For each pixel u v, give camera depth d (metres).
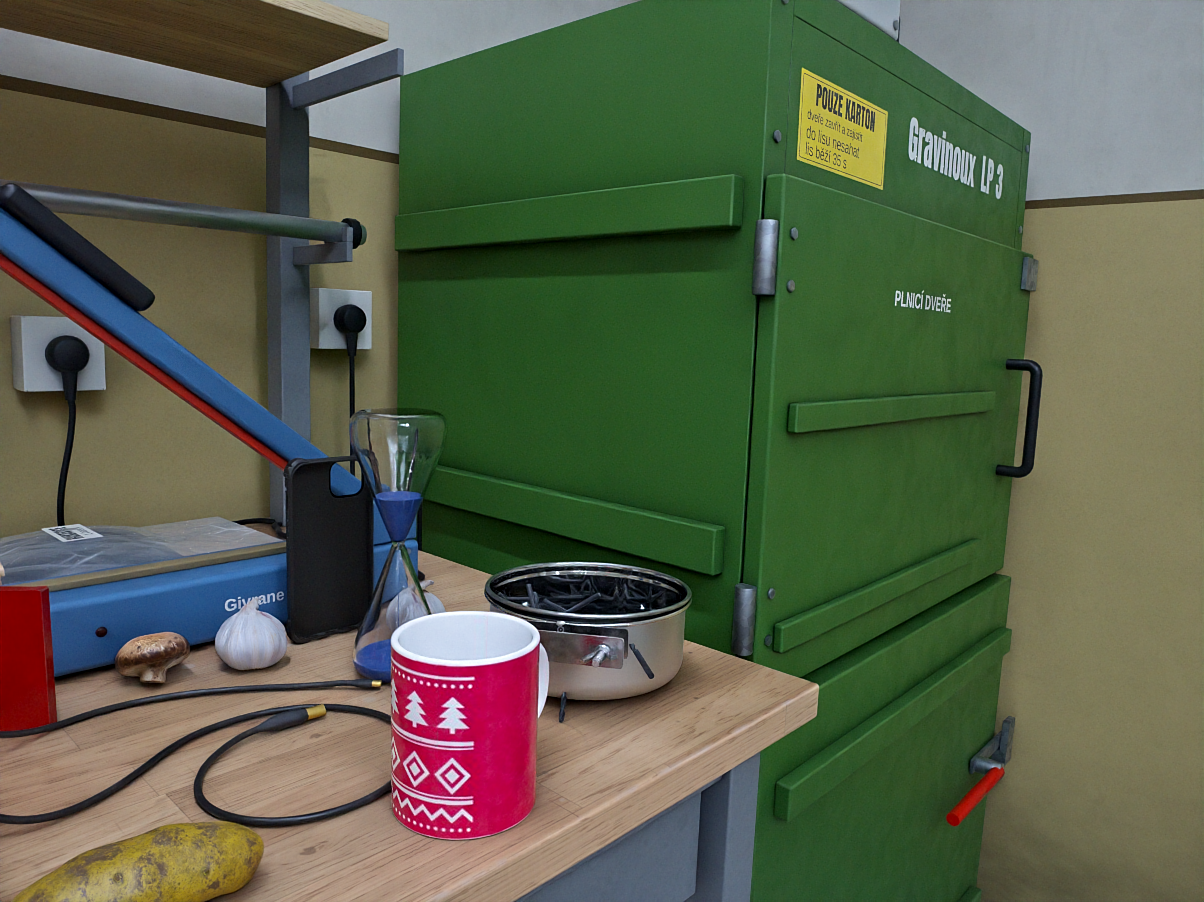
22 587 0.515
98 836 0.419
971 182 1.199
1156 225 1.311
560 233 0.974
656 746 0.540
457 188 1.128
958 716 1.308
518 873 0.425
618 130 0.930
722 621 0.882
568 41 0.971
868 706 1.044
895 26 0.972
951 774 1.318
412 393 1.232
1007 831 1.535
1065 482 1.430
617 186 0.937
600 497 0.989
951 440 1.187
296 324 1.068
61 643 0.589
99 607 0.605
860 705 1.026
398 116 1.251
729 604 0.874
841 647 1.002
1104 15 1.336
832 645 0.983
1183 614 1.323
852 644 1.023
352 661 0.659
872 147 0.967
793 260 0.822
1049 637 1.464
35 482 0.959
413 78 1.178
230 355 1.110
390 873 0.402
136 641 0.593
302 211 1.056
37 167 0.924
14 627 0.512
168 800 0.455
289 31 0.833
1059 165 1.399
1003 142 1.279
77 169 0.953
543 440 1.048
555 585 0.720
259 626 0.625
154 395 1.045
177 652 0.599
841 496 0.955
